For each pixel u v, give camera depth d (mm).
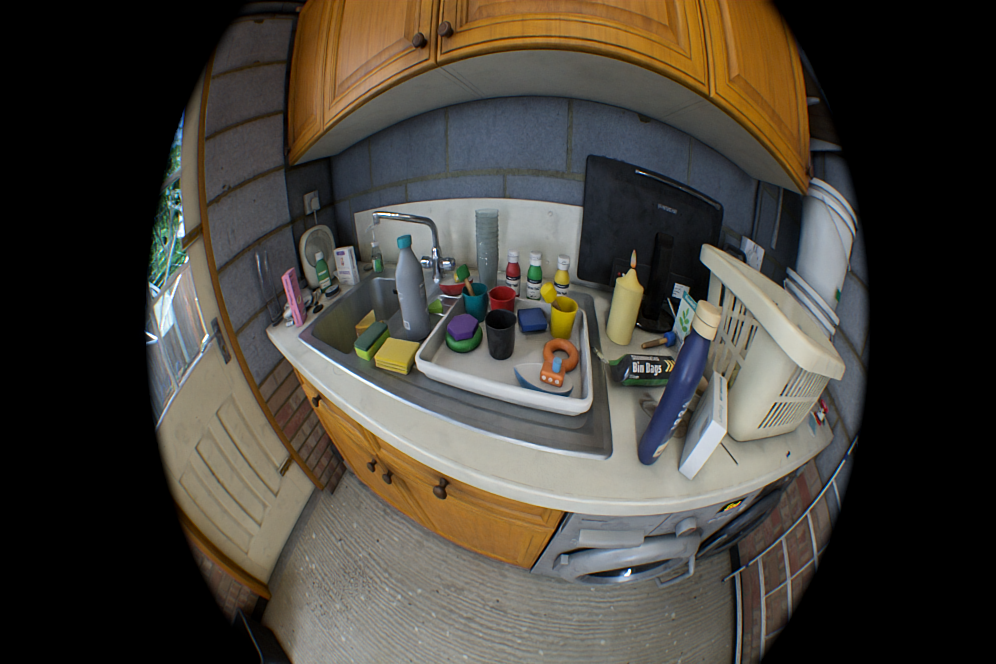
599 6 180
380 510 886
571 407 326
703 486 207
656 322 537
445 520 553
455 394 390
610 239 530
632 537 286
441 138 649
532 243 729
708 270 465
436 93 460
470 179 696
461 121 610
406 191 768
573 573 400
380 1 203
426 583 659
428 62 297
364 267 848
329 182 814
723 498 189
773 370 147
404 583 631
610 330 504
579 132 542
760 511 206
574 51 253
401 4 218
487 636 503
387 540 773
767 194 311
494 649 456
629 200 471
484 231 754
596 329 535
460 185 713
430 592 629
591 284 730
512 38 255
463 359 453
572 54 265
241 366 406
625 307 453
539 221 690
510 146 617
